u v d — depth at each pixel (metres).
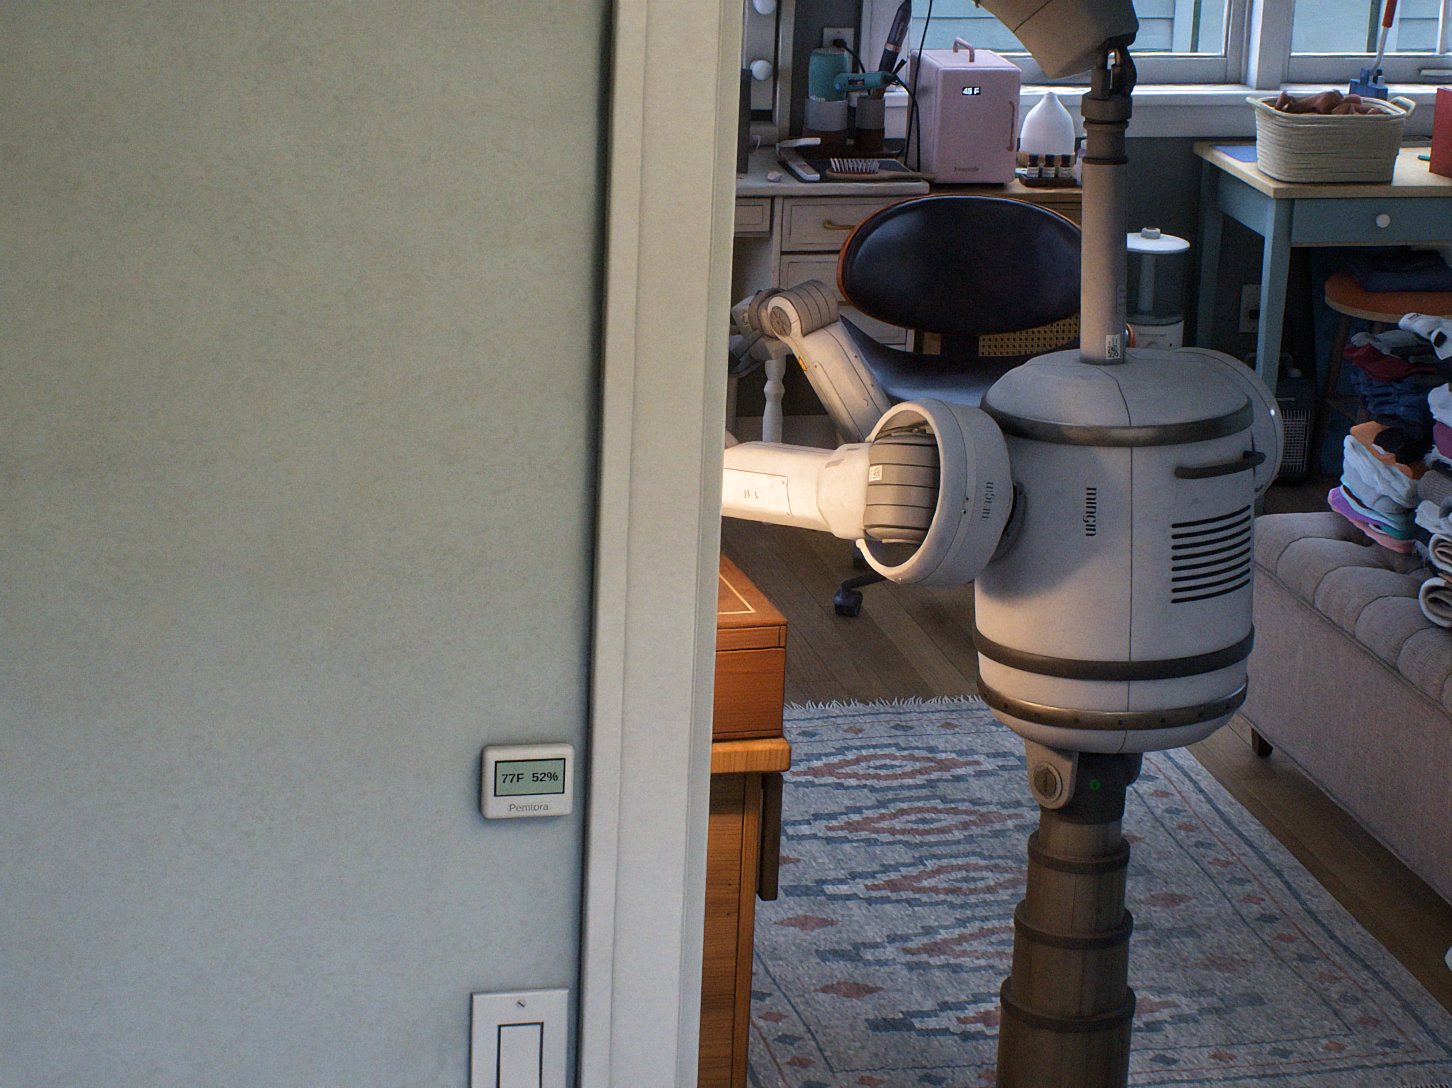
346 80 2.454
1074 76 8.505
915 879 6.187
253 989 2.631
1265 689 6.655
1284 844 6.416
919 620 7.509
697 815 2.714
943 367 7.527
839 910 6.048
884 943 5.926
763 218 7.872
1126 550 4.202
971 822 6.444
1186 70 8.580
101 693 2.541
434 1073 2.681
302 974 2.635
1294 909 6.126
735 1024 4.435
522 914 2.659
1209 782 6.675
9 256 2.439
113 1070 2.625
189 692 2.555
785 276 7.921
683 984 2.752
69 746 2.547
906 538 4.204
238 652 2.554
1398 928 6.080
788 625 7.447
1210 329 8.607
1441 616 6.129
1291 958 5.932
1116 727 4.256
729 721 4.313
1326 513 6.726
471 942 2.657
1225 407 4.232
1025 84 8.513
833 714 6.941
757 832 4.367
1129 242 8.317
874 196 7.916
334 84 2.453
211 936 2.612
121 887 2.586
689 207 2.518
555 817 2.643
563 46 2.480
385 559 2.558
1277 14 8.509
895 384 7.359
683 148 2.505
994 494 4.167
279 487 2.526
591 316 2.539
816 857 6.260
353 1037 2.659
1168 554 4.209
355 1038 2.659
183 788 2.575
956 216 7.652
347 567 2.554
